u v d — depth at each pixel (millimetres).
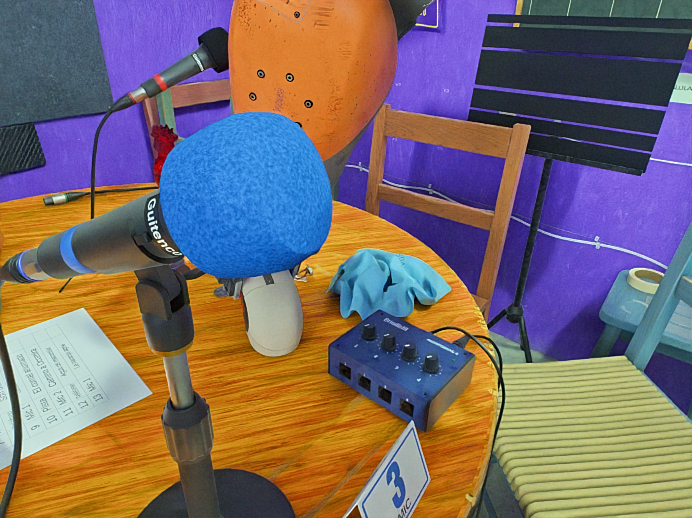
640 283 1270
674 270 928
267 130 178
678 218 1315
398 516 371
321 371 537
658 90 1046
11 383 387
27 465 423
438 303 663
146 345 573
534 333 1733
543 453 806
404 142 1816
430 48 1617
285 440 451
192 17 1615
